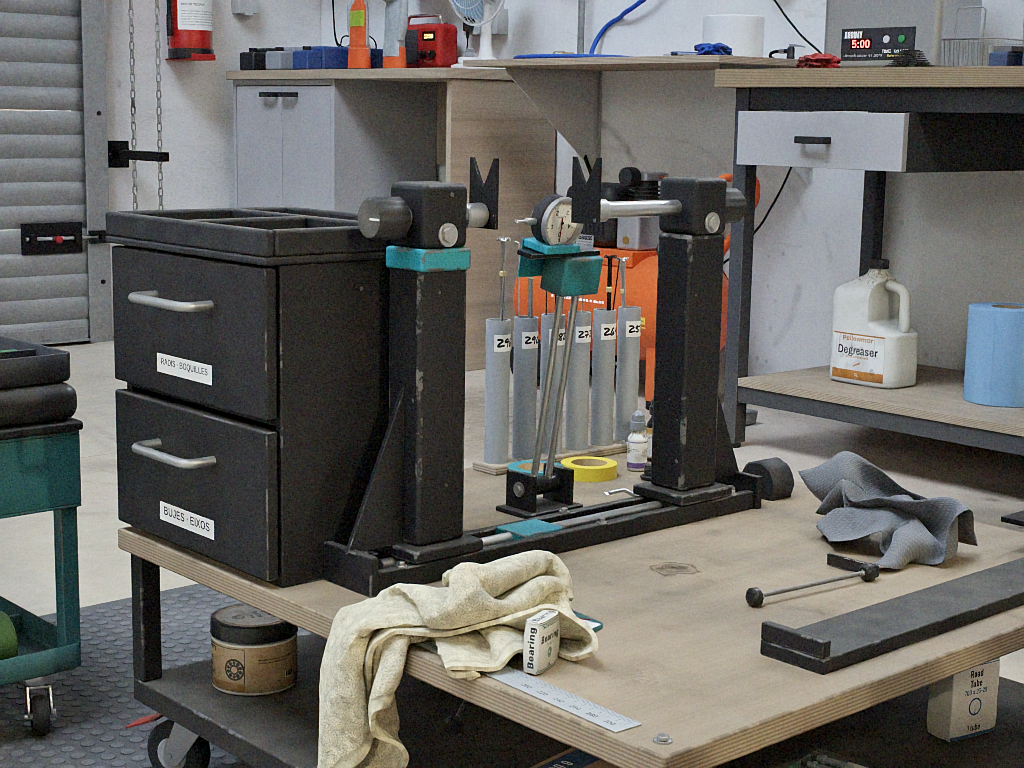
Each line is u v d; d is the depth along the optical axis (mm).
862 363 3652
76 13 5131
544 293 4477
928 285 4007
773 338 4395
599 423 2228
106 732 1990
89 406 4164
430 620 1378
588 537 1753
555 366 2148
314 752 1621
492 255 4844
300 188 5261
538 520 1769
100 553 2797
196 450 1649
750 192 3688
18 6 4998
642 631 1470
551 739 1666
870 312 3630
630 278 4262
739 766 1605
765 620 1509
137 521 1760
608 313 2202
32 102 5069
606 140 4801
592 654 1357
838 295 3688
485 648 1389
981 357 3433
